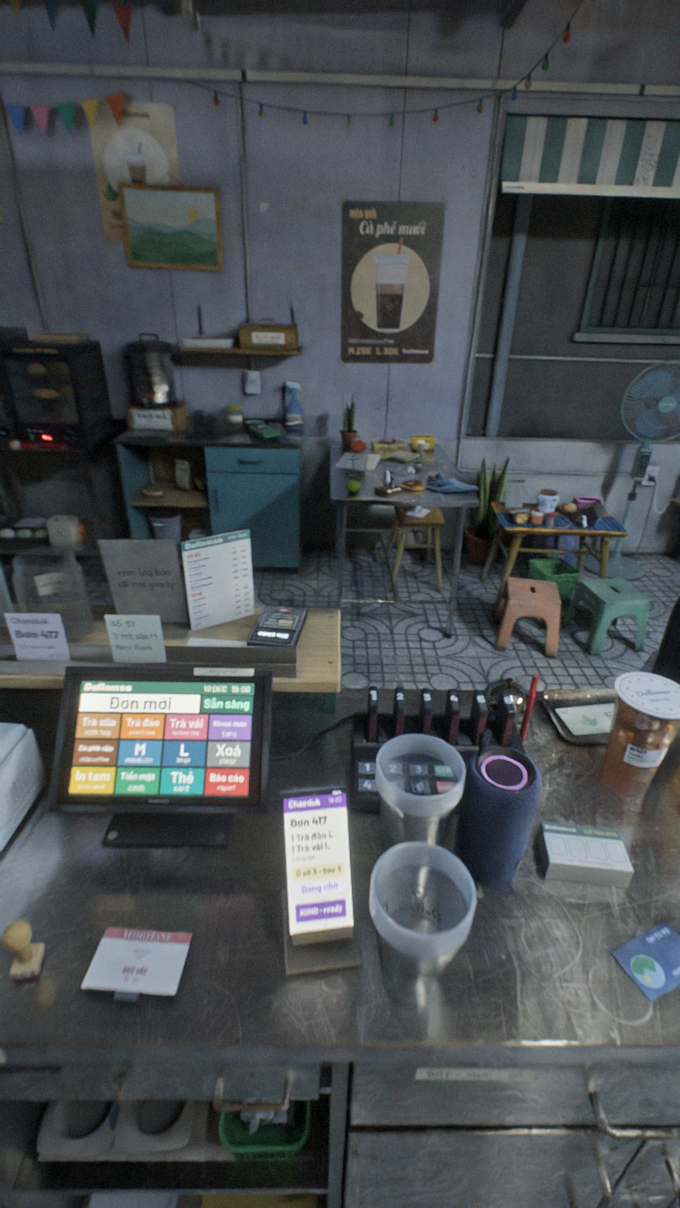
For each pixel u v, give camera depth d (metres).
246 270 3.074
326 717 0.946
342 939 0.616
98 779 0.696
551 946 0.623
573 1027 0.554
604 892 0.681
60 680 0.773
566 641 2.893
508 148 2.855
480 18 2.615
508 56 2.679
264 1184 0.788
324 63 2.685
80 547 3.277
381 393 3.398
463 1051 0.544
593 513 2.911
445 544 3.870
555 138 2.837
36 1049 0.535
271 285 3.123
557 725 0.936
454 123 2.796
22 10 2.589
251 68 2.691
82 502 3.705
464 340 3.263
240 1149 0.767
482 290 3.145
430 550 3.587
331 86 2.725
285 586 3.347
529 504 3.221
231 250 3.042
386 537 3.842
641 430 3.205
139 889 0.669
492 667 2.676
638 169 2.903
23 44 2.644
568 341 4.096
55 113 2.764
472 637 2.904
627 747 0.772
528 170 2.899
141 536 3.455
